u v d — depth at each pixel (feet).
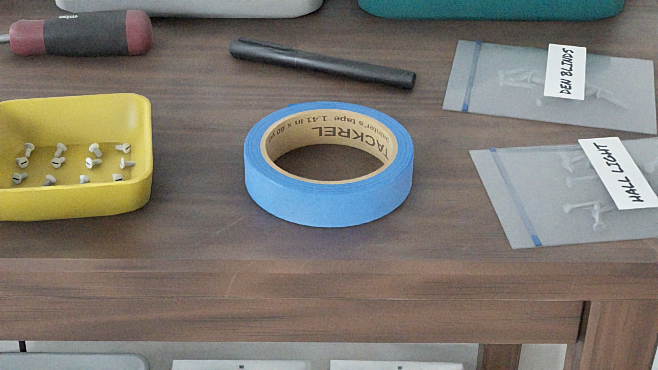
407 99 2.540
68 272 2.061
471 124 2.458
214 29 2.800
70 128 2.362
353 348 4.402
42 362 3.934
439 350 4.411
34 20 2.671
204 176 2.283
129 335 2.432
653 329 2.374
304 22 2.838
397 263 2.072
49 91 2.546
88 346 4.387
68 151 2.332
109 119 2.368
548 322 2.419
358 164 2.326
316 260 2.070
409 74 2.547
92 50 2.652
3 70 2.620
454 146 2.386
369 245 2.108
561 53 2.640
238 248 2.095
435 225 2.161
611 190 2.193
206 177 2.280
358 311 2.398
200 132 2.416
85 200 2.105
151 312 2.395
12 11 2.864
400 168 2.177
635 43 2.772
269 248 2.097
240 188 2.251
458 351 4.415
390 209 2.185
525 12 2.817
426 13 2.817
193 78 2.603
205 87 2.570
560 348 4.410
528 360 4.445
